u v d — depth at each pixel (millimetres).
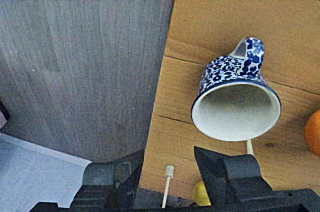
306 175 383
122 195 137
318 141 215
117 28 1054
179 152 411
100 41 1135
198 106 202
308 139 232
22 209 1853
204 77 204
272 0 179
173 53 248
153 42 1071
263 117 197
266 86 157
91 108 1614
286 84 243
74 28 1105
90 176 106
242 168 100
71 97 1566
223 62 198
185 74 267
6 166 2151
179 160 435
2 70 1512
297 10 179
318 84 231
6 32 1217
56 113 1784
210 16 206
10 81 1594
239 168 100
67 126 1907
